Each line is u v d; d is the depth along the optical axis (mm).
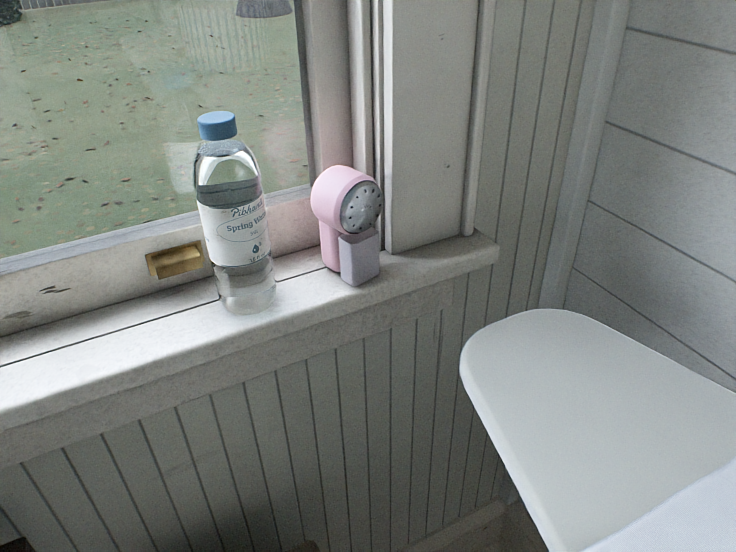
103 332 558
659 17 602
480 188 703
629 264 741
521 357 550
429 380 863
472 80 590
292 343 663
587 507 415
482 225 740
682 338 697
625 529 398
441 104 586
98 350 536
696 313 668
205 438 699
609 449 458
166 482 706
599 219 766
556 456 453
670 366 535
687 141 615
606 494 424
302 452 806
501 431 476
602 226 764
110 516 690
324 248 621
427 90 569
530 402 502
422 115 582
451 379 890
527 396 508
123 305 594
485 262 681
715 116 578
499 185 717
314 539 943
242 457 750
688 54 585
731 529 395
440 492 1071
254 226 518
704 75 576
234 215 500
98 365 519
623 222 730
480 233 703
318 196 569
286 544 910
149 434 652
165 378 600
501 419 486
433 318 791
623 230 733
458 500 1127
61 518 653
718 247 618
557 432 473
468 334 850
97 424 589
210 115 481
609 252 766
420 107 576
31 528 639
